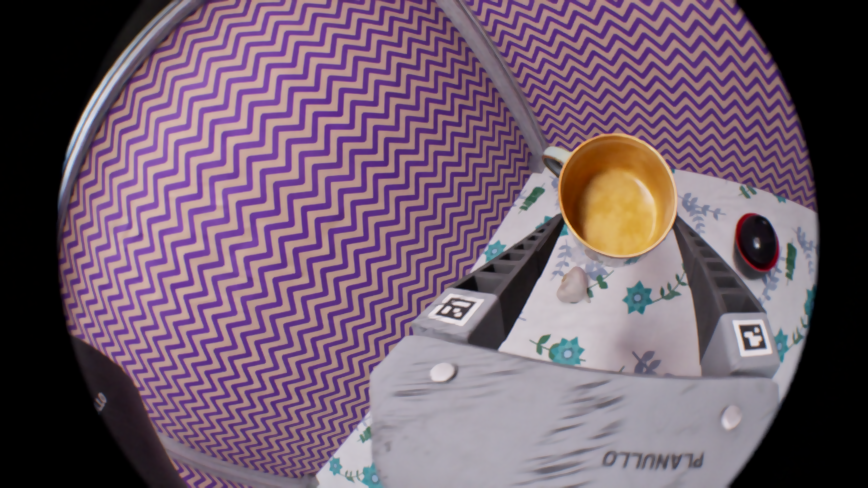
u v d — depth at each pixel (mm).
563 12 326
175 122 217
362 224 455
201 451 268
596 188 182
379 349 530
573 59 410
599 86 424
